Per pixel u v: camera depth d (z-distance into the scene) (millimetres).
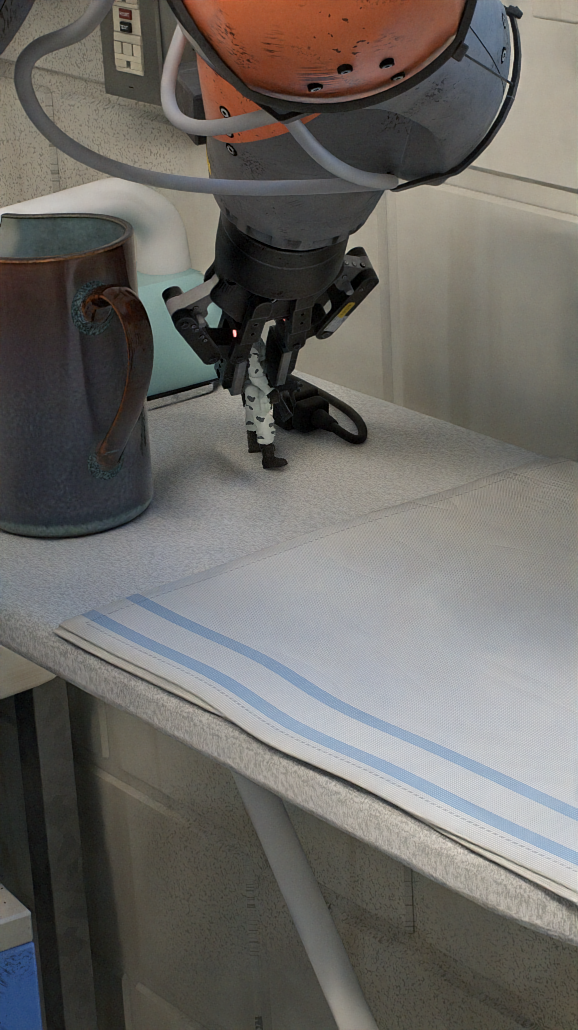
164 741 2153
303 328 1530
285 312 1520
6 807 2418
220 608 1379
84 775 2280
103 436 1480
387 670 1298
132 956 2300
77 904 2240
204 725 1276
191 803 2145
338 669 1301
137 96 1840
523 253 1633
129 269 1472
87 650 1347
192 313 1497
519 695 1263
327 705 1260
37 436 1472
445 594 1385
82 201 1681
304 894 1535
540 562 1420
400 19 906
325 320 1544
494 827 1136
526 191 1623
